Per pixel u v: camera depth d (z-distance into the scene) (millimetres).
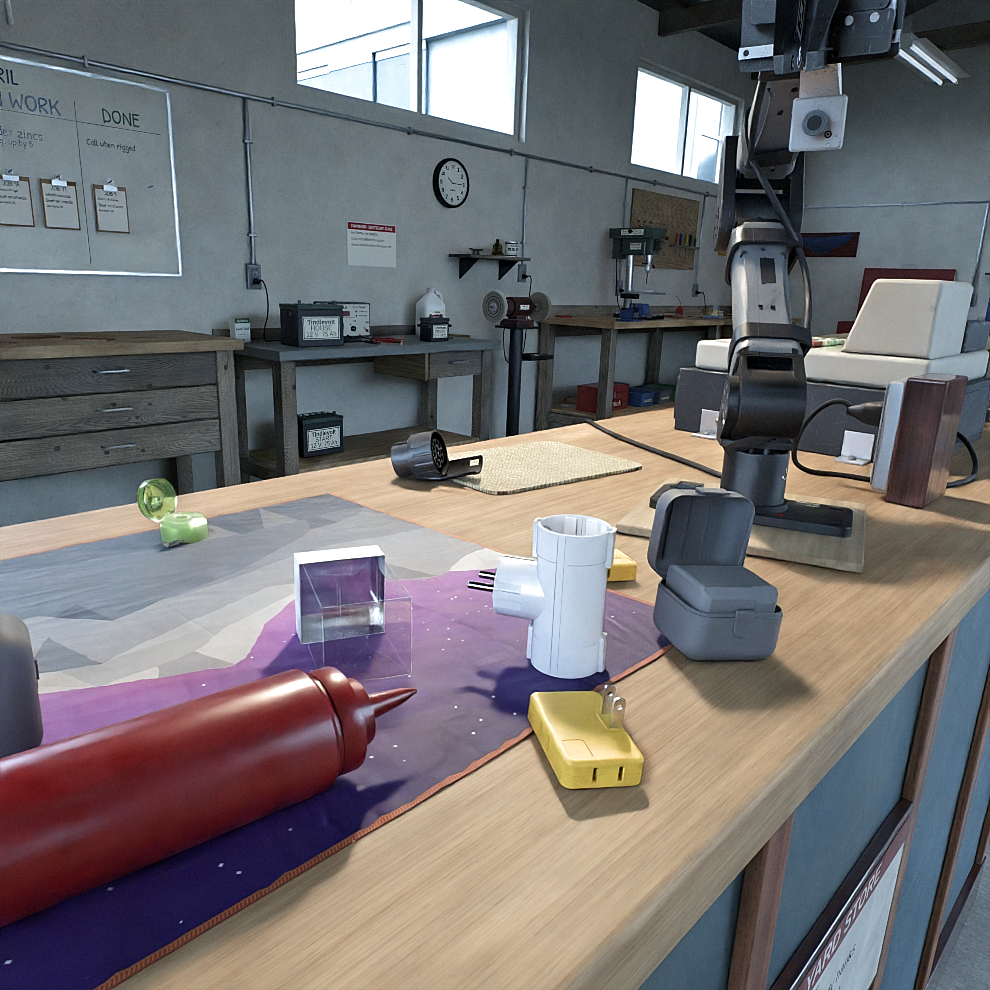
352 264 4437
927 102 7085
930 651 578
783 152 788
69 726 390
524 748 387
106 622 506
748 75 7183
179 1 3478
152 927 273
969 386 1141
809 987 597
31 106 3139
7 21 3085
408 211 4657
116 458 3139
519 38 5094
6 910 253
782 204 833
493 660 473
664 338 7082
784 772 379
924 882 1040
